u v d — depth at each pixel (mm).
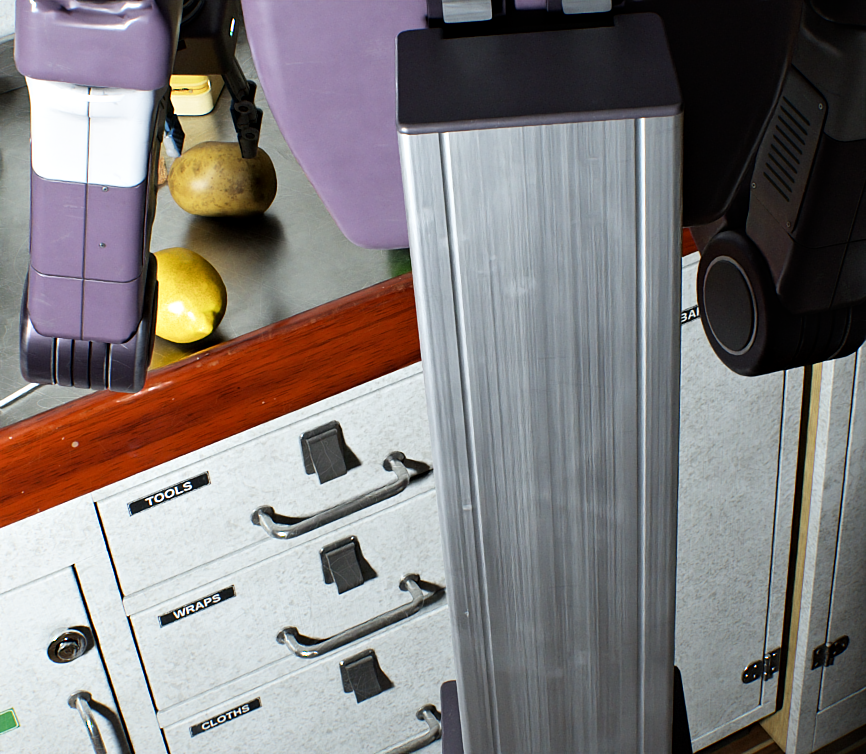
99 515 1478
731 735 2249
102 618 1533
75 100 1004
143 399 1393
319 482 1540
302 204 1632
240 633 1628
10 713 1544
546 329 881
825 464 1885
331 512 1543
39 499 1399
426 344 886
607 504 961
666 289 866
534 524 969
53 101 1009
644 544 982
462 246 847
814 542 1966
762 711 2153
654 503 961
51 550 1462
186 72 1409
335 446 1538
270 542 1579
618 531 974
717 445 1808
